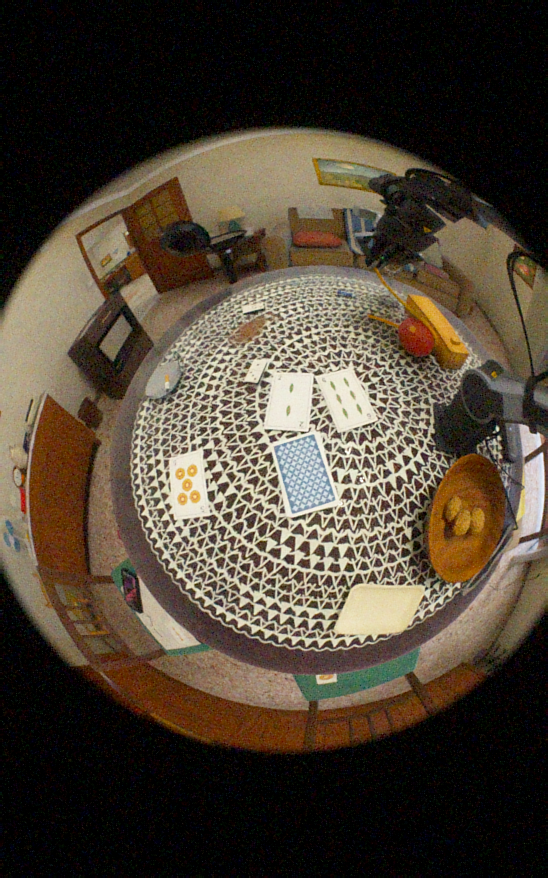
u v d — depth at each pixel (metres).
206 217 1.163
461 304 1.133
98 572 0.925
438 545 0.217
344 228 1.167
